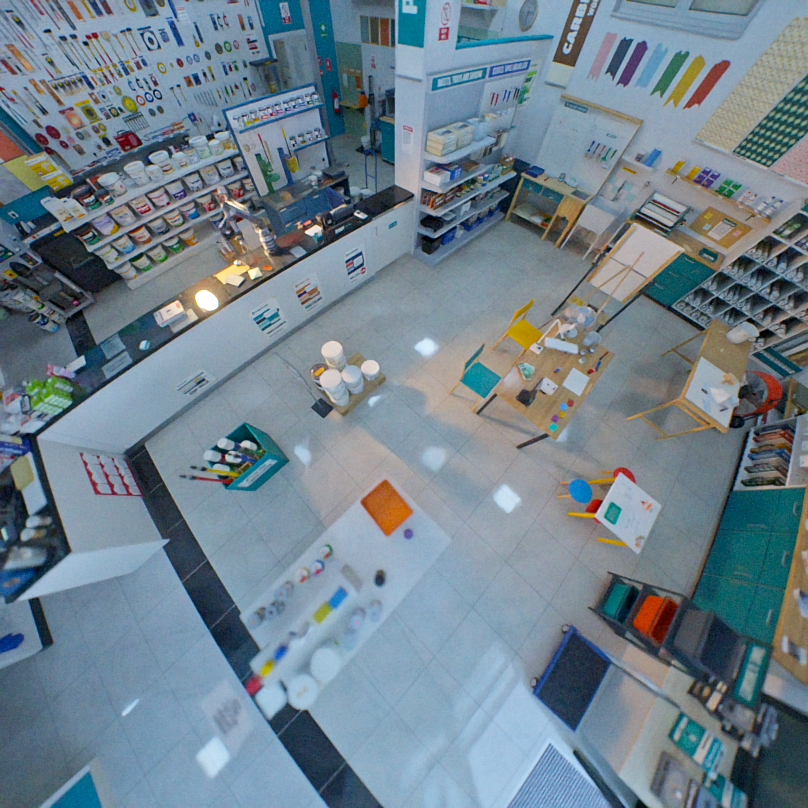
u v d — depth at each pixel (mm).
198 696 1982
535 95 3542
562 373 2511
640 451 2924
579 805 1672
